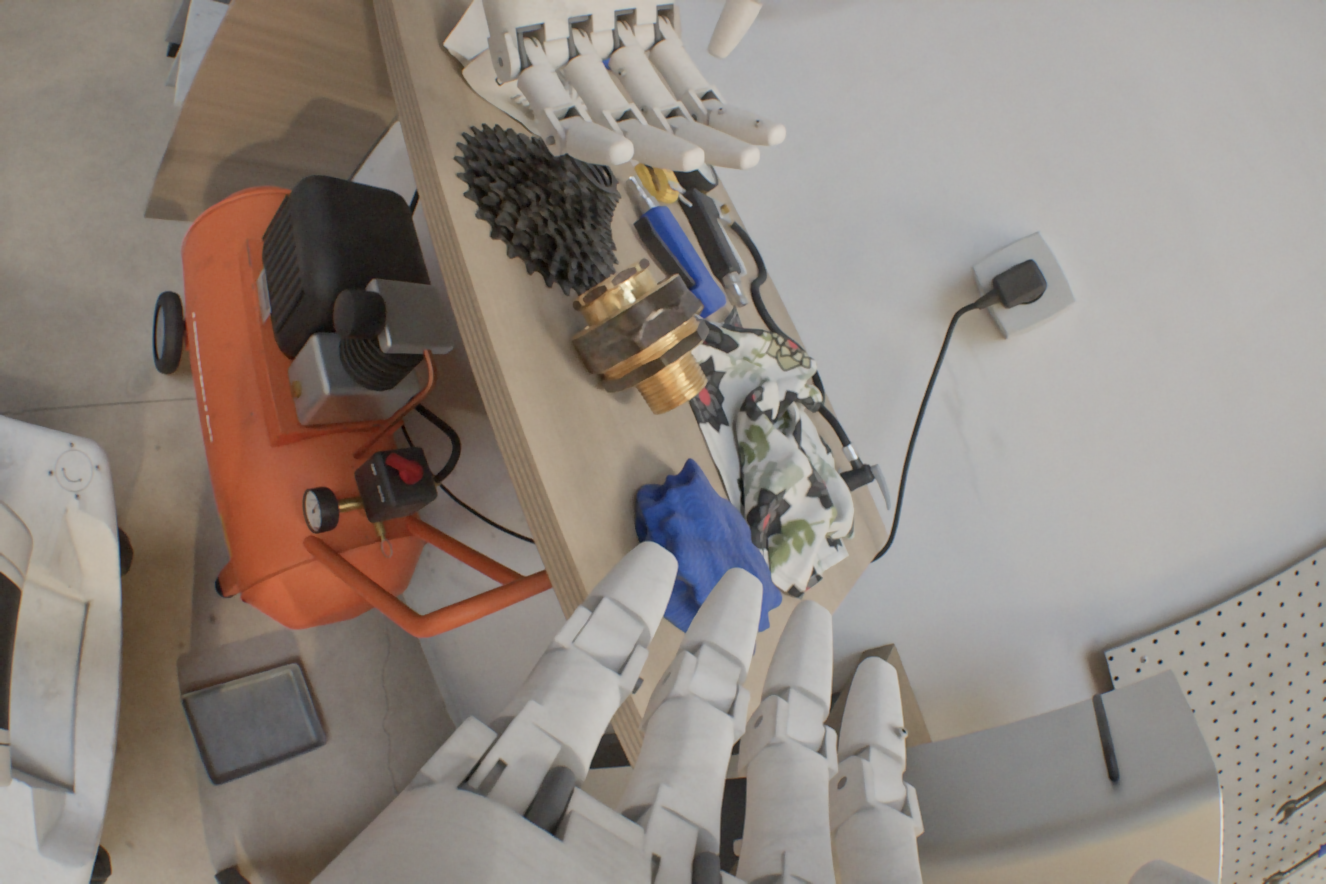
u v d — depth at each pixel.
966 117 0.529
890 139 0.574
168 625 0.685
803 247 0.639
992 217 0.531
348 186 0.624
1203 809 0.218
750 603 0.119
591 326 0.265
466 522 0.973
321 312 0.585
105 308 0.739
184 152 0.777
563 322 0.290
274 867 0.635
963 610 0.580
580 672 0.078
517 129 0.333
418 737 0.962
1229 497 0.427
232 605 0.791
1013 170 0.513
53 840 0.228
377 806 0.832
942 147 0.547
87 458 0.425
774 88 0.633
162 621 0.679
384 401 0.682
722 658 0.103
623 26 0.193
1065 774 0.322
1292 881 0.295
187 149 0.776
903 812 0.090
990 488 0.559
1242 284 0.402
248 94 0.757
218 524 0.823
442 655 1.058
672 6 0.196
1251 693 0.390
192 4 0.780
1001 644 0.560
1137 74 0.425
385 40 0.277
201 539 0.788
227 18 0.595
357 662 0.936
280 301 0.606
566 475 0.245
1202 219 0.417
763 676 0.301
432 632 0.496
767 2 0.622
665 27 0.202
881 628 0.629
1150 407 0.468
